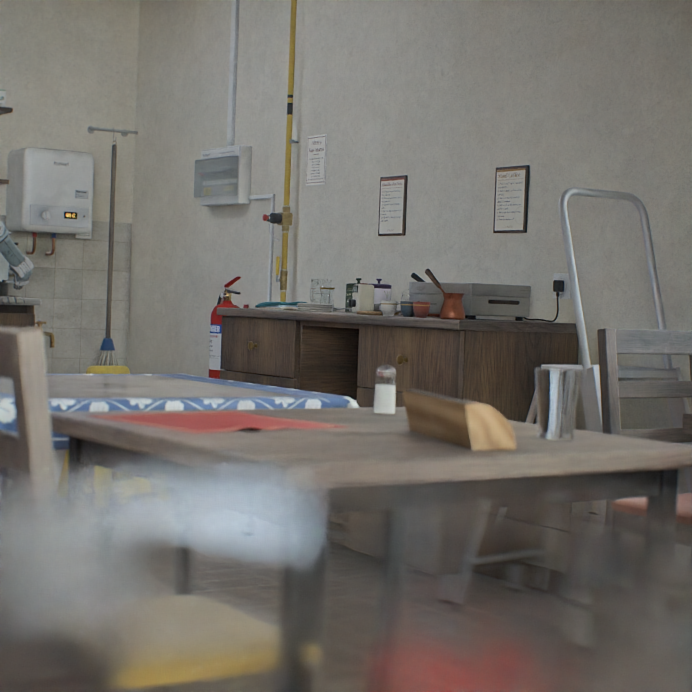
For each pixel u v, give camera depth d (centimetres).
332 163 597.7
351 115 586.7
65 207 702.6
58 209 700.6
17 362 176.1
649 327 448.6
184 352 703.0
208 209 685.2
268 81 641.3
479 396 450.3
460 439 204.0
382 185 566.0
